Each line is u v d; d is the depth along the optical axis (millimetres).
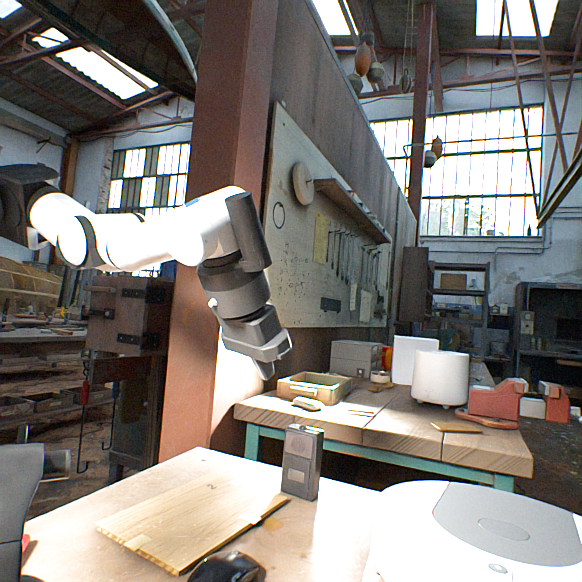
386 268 3110
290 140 1386
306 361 1707
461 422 1091
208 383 1031
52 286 7318
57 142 10745
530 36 6556
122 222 656
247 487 698
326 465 2052
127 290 1397
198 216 468
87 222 611
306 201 1446
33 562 465
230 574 430
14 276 7058
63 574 450
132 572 465
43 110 10103
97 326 1443
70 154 10804
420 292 3877
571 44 6254
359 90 4705
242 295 524
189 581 424
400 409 1200
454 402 1230
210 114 1102
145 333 1369
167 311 1470
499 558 425
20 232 763
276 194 1312
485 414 1100
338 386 1242
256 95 1141
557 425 4813
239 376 1144
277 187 1315
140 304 1372
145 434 1759
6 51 8095
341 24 7554
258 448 1113
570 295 6209
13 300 6443
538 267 6563
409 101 7840
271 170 1270
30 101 9690
